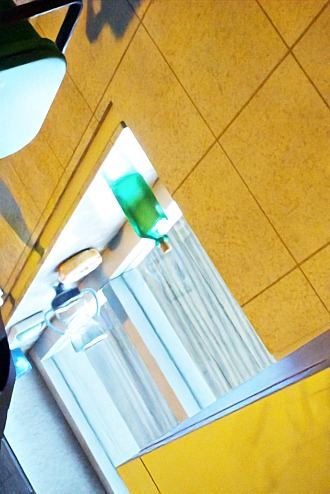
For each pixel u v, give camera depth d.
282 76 0.687
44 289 1.508
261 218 0.790
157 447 0.452
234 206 0.819
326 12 0.620
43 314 1.676
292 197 0.739
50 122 1.087
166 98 0.841
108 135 0.991
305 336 0.825
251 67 0.714
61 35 0.803
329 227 0.715
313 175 0.704
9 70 0.700
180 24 0.772
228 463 0.387
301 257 0.764
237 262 0.855
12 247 1.410
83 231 1.272
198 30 0.754
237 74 0.733
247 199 0.796
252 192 0.785
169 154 0.879
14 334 1.655
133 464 0.491
